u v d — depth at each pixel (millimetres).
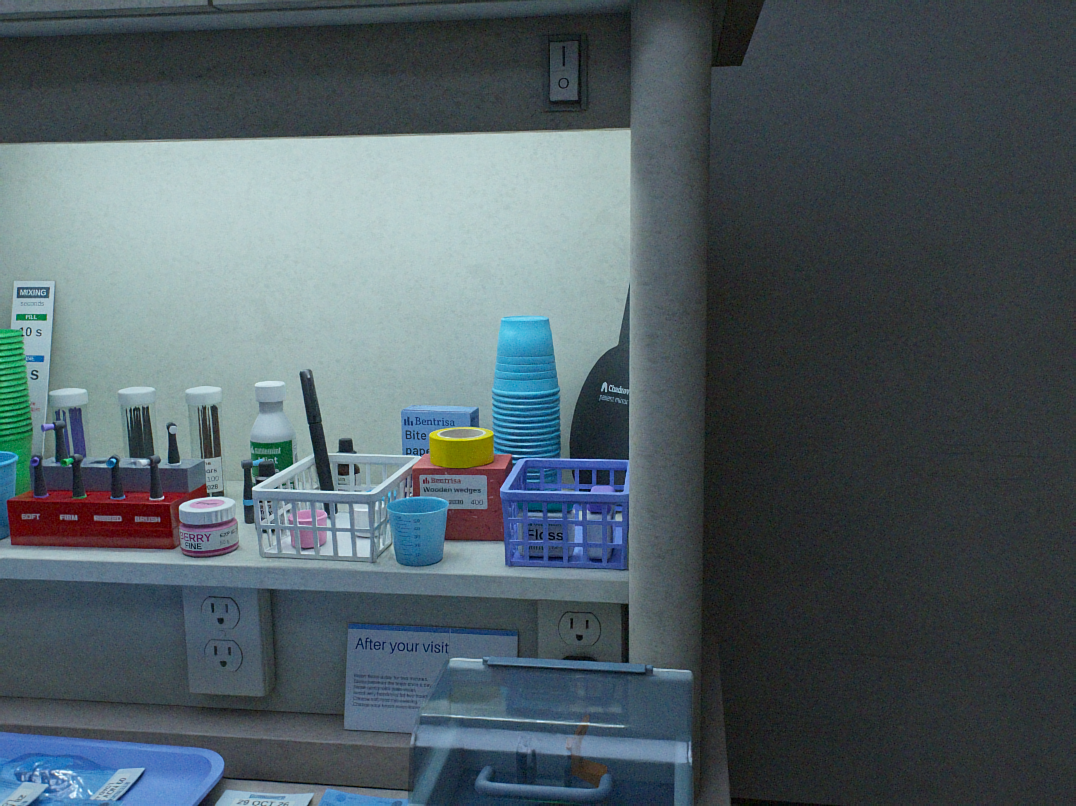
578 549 813
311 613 872
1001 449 1774
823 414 1808
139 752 790
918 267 1741
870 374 1784
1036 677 1835
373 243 996
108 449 1078
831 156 1730
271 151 995
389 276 999
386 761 835
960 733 1873
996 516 1795
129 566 811
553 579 760
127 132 765
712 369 1823
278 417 933
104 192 1028
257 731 859
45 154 1030
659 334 679
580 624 809
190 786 770
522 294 982
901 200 1726
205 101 752
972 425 1774
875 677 1879
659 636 717
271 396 926
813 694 1902
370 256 998
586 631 810
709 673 956
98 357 1061
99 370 1063
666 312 675
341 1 662
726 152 1754
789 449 1828
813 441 1819
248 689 866
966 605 1830
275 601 875
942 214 1720
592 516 776
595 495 758
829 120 1720
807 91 1718
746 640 1903
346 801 745
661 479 696
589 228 962
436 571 774
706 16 651
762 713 1924
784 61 1715
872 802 1922
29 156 1033
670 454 692
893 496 1815
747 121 1740
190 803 715
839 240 1752
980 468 1784
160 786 772
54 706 911
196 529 811
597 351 981
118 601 897
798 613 1879
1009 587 1813
